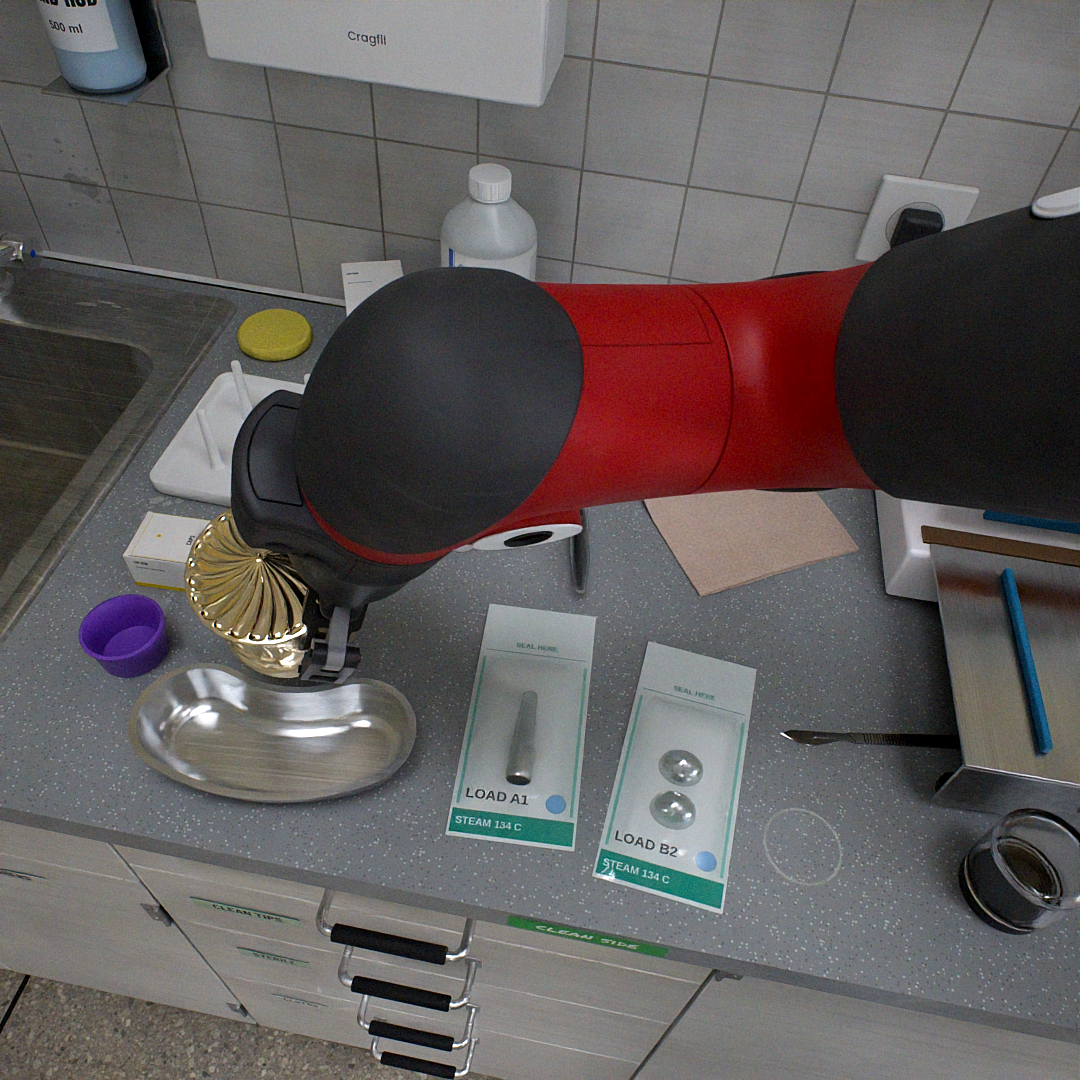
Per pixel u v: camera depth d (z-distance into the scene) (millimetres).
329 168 886
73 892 871
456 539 317
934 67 724
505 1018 949
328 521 340
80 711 662
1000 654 666
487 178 766
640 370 307
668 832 631
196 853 613
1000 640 674
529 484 295
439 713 681
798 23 717
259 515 365
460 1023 1005
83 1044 1289
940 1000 572
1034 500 238
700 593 769
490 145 839
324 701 654
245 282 1010
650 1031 881
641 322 314
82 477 809
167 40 818
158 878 783
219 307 986
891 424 264
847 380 279
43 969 1210
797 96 759
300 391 894
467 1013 962
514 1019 945
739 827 638
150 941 971
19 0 815
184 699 663
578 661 719
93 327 949
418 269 956
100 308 970
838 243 851
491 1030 1004
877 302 269
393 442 277
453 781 646
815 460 320
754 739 685
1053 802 622
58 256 1027
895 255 278
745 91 763
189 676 654
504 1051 1079
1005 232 235
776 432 326
